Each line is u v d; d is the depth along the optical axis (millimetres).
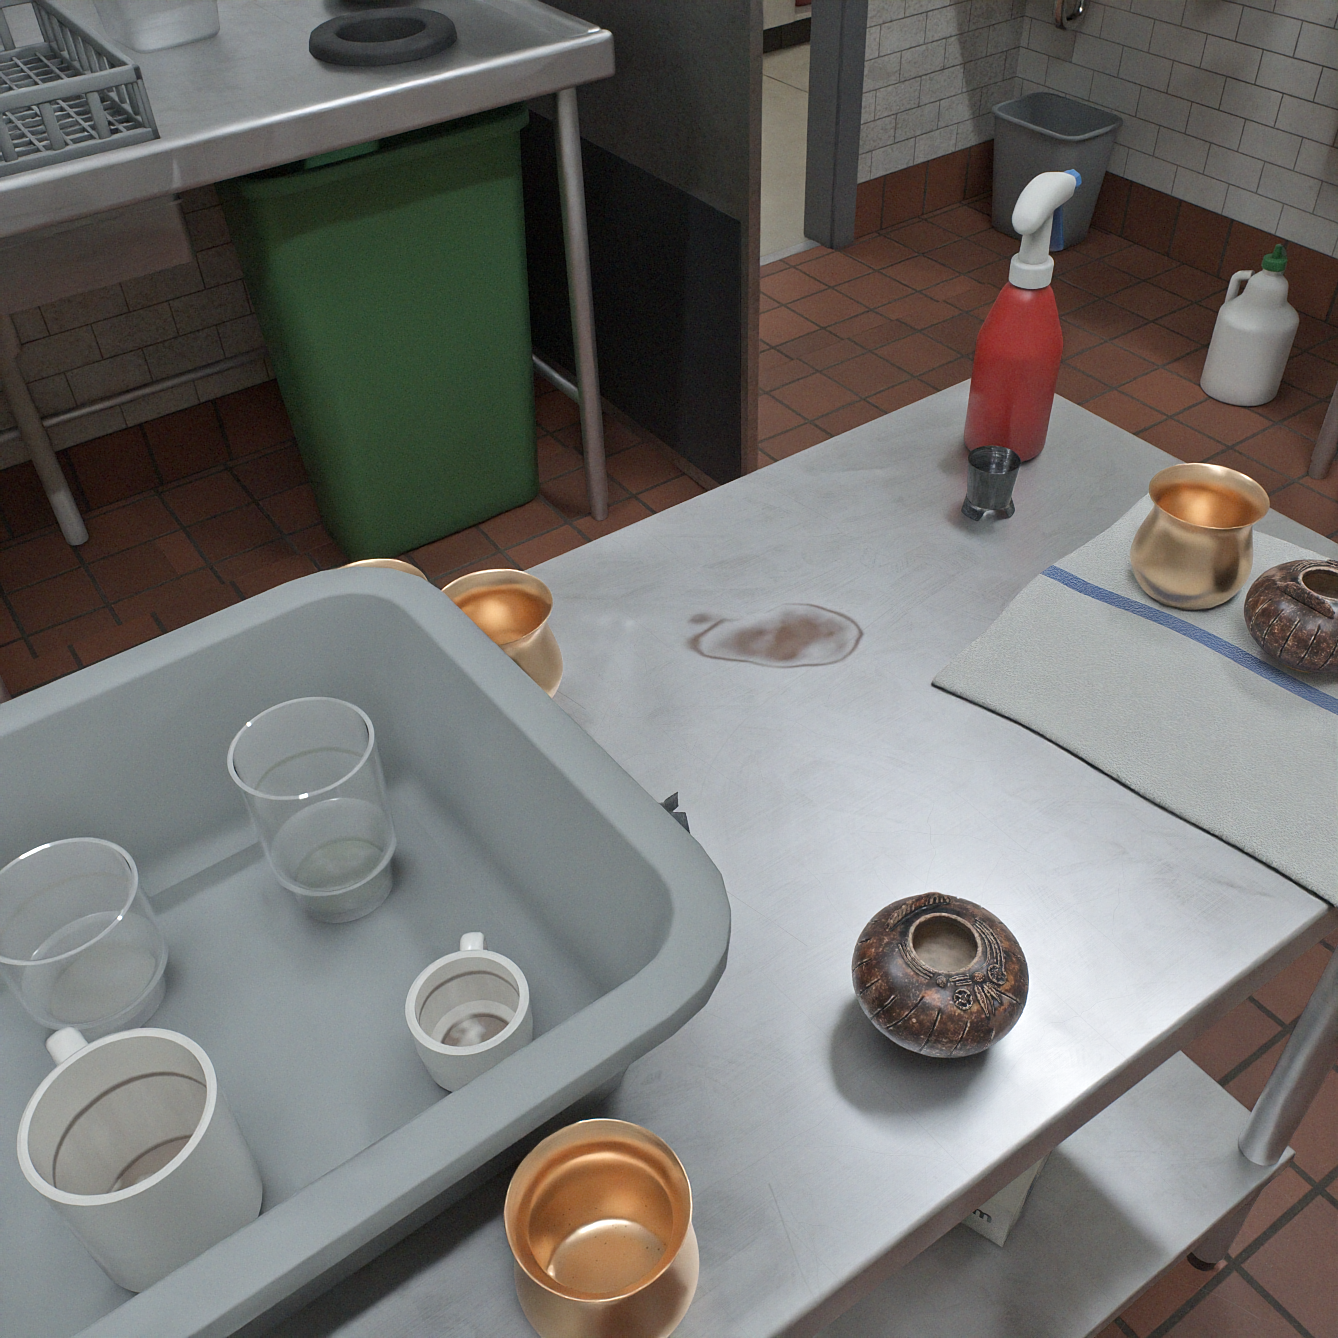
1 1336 596
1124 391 2852
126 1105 624
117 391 2556
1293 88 2878
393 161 2014
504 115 2184
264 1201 639
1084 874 772
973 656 912
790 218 3588
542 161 2616
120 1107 623
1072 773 832
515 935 751
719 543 1028
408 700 809
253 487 2700
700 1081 682
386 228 2090
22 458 2520
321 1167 651
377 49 1954
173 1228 569
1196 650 911
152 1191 546
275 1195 641
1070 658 910
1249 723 856
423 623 764
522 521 2576
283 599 785
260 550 2536
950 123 3441
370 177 2025
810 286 3279
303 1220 500
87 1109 607
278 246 2014
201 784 789
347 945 751
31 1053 706
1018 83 3489
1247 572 921
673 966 580
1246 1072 1637
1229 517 948
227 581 2467
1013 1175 668
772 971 730
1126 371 2914
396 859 797
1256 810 801
